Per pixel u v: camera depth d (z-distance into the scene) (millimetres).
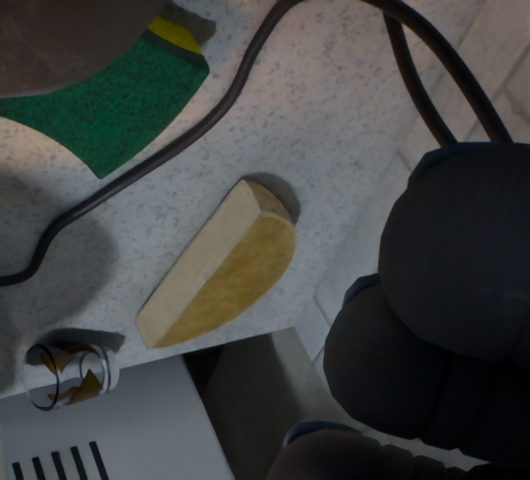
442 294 60
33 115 272
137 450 565
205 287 432
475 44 353
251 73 329
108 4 156
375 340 81
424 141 403
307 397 638
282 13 292
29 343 474
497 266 57
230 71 323
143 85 278
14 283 391
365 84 364
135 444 567
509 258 56
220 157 374
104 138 295
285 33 315
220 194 403
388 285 66
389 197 444
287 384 670
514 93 338
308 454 99
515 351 62
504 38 336
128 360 549
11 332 453
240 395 787
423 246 60
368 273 486
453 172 60
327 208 456
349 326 85
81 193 360
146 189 376
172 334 469
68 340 489
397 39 270
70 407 573
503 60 340
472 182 58
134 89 278
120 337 511
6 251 380
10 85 166
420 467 98
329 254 513
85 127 286
